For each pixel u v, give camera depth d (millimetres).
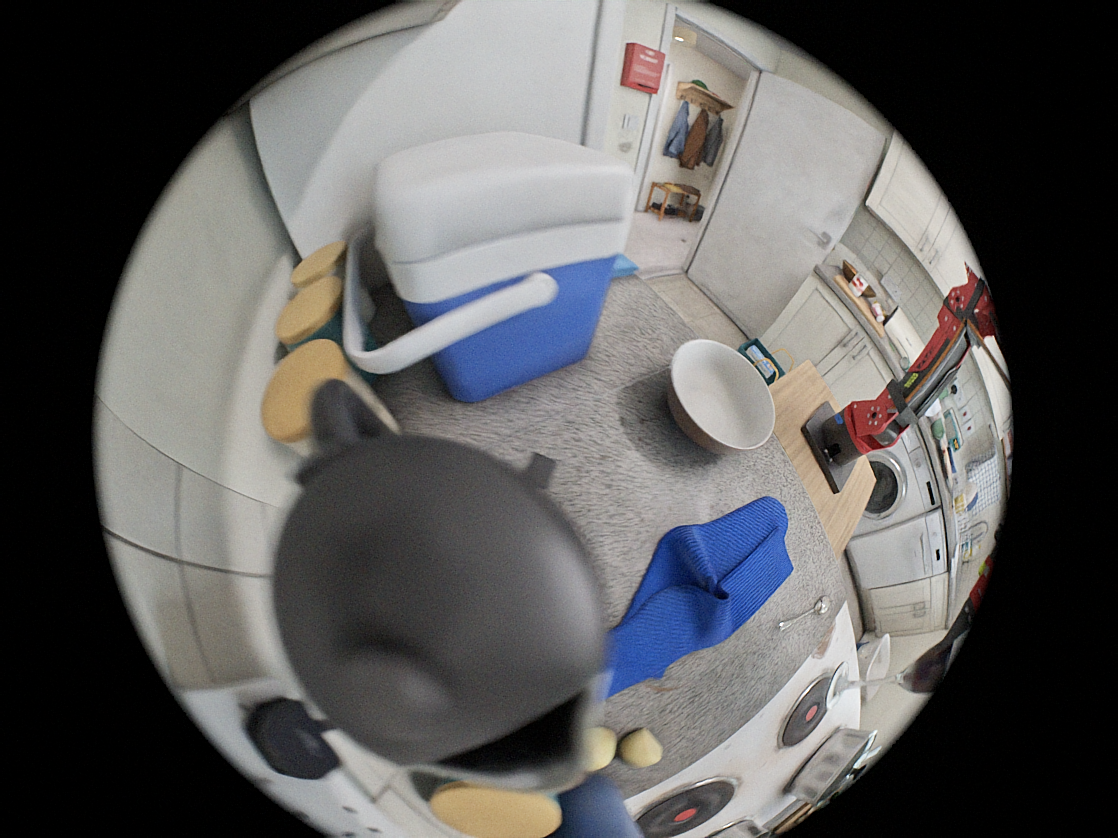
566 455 314
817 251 899
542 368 338
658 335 401
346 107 113
